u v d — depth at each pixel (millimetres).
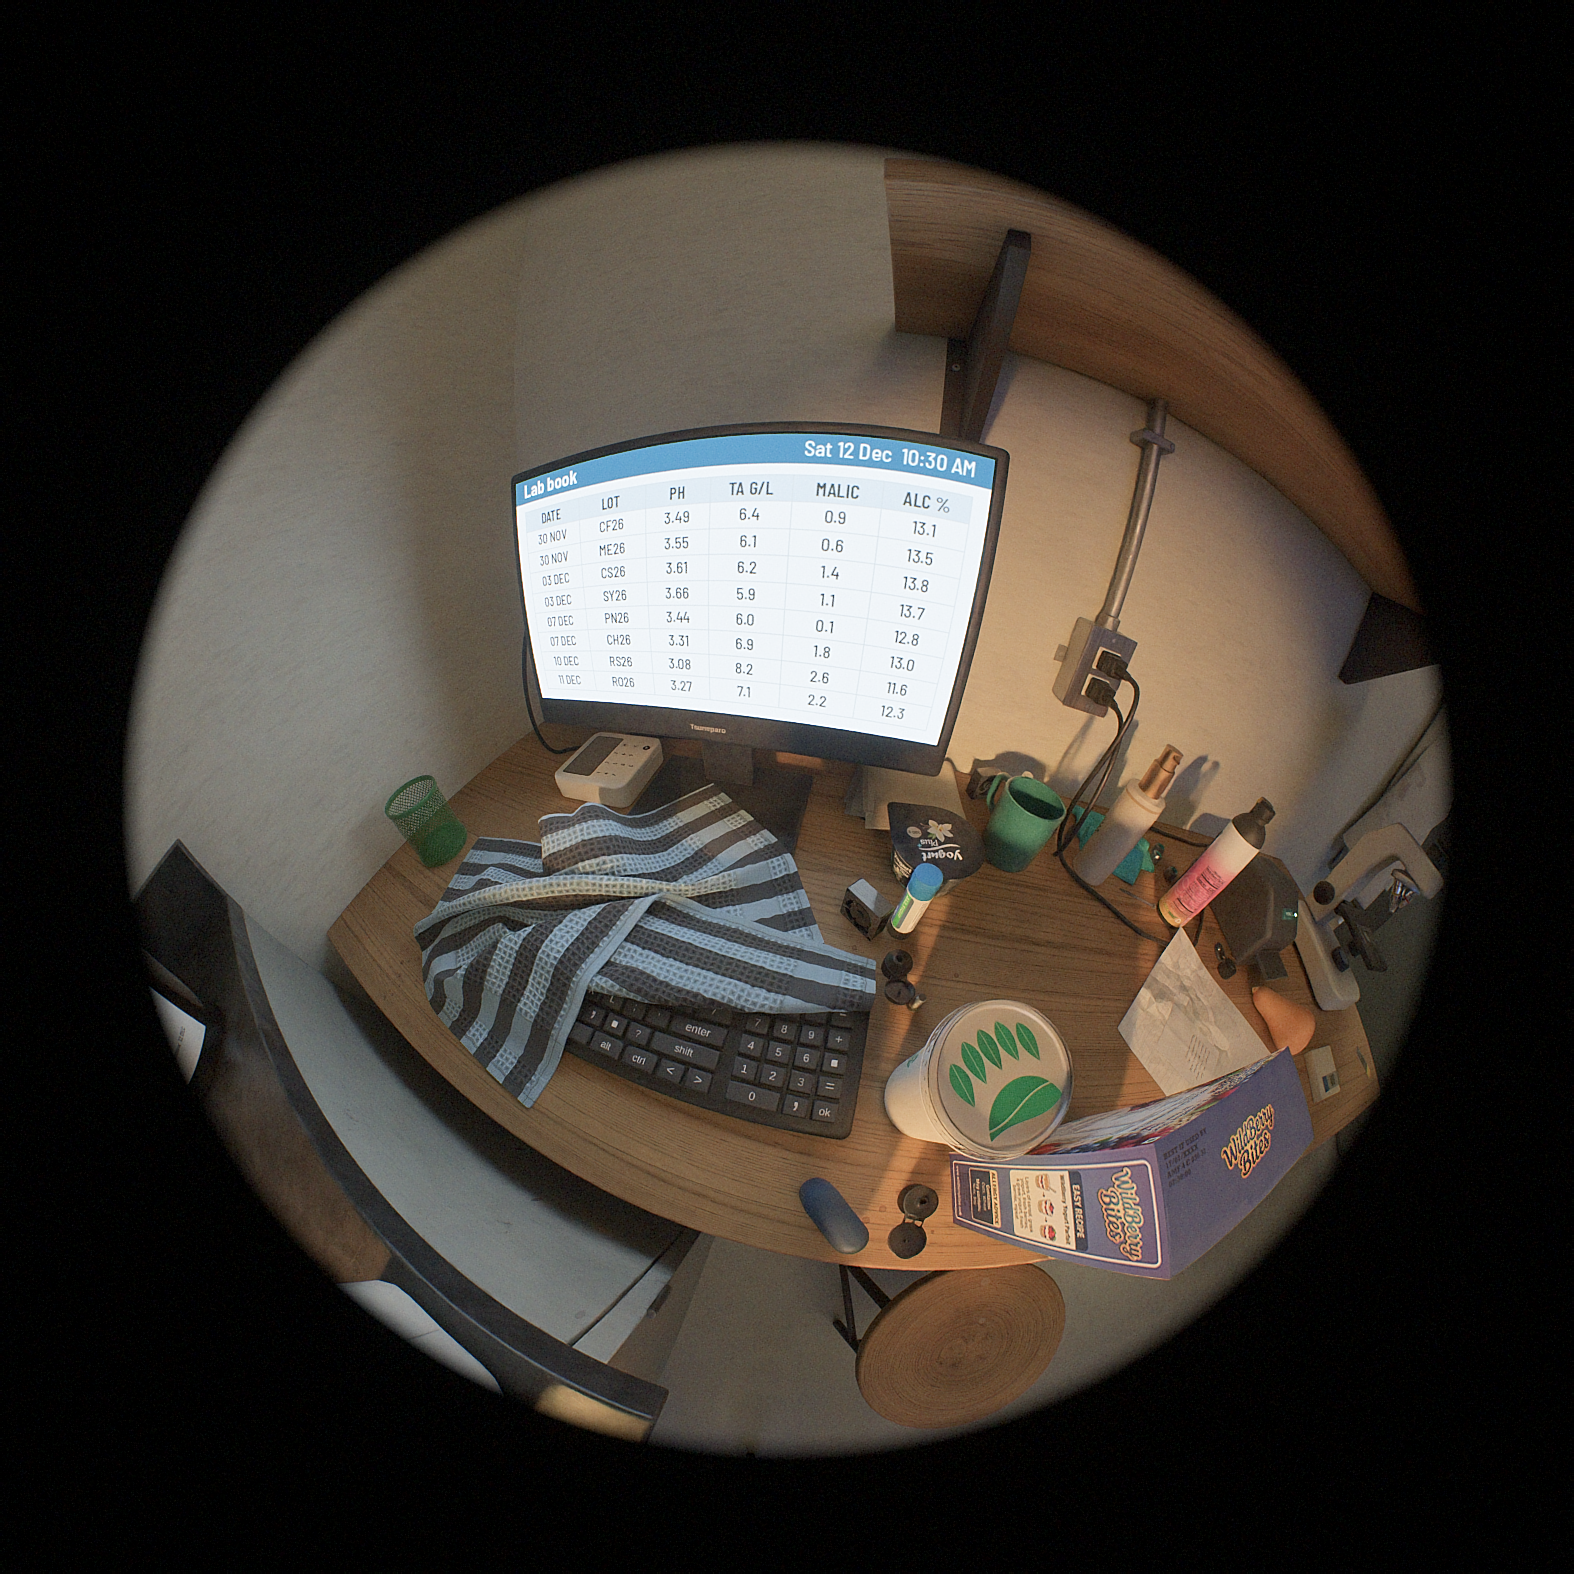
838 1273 399
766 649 321
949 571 249
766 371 262
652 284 167
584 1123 193
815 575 275
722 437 214
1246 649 264
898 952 311
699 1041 245
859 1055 242
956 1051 156
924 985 302
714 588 296
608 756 491
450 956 255
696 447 221
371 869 326
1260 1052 158
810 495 236
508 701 549
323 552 160
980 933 343
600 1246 128
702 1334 253
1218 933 302
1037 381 191
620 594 311
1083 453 230
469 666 448
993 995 290
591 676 370
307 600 165
